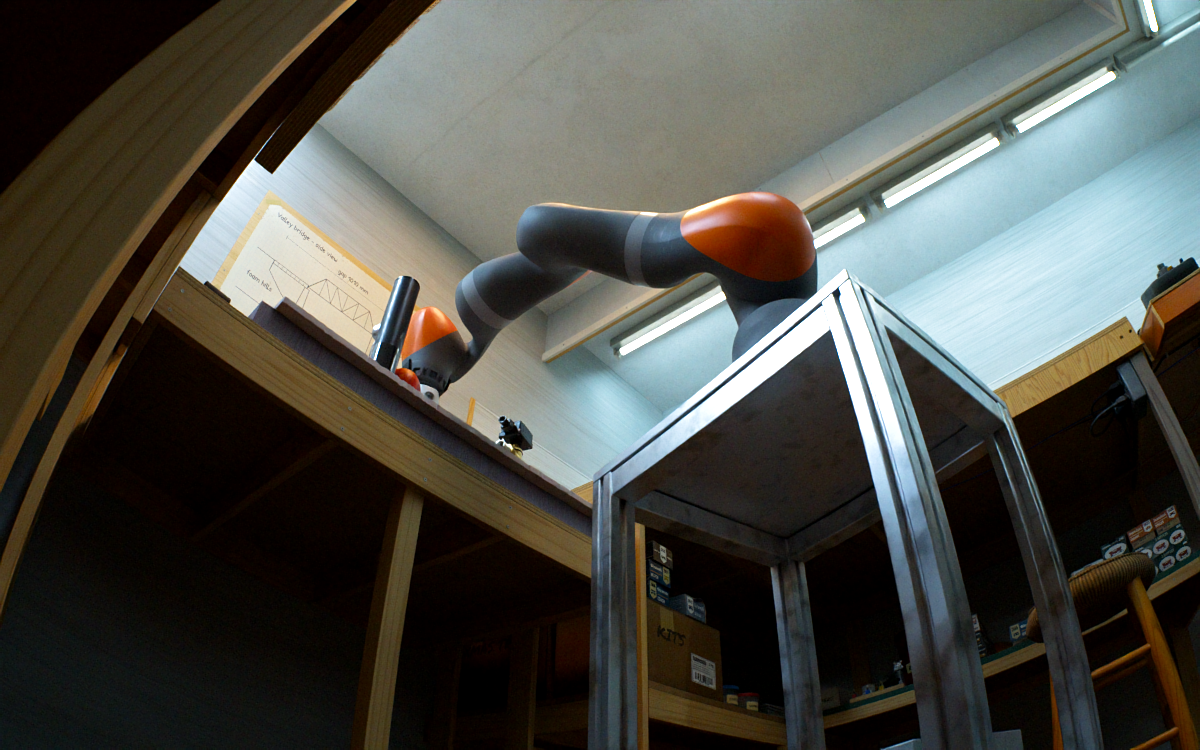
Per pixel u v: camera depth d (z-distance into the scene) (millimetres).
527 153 2345
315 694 1312
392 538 951
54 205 117
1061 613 565
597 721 662
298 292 1842
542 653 1441
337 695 1357
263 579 1345
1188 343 1185
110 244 129
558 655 1408
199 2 306
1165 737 630
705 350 3052
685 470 874
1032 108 2014
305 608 1416
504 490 1157
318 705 1302
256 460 1111
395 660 834
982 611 1775
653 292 2468
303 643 1362
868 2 1862
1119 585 879
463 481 1088
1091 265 2094
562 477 2473
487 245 2646
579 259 1214
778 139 2274
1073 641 534
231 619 1243
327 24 279
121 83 145
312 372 934
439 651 1668
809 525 987
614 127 2266
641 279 1190
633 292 2578
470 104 2200
